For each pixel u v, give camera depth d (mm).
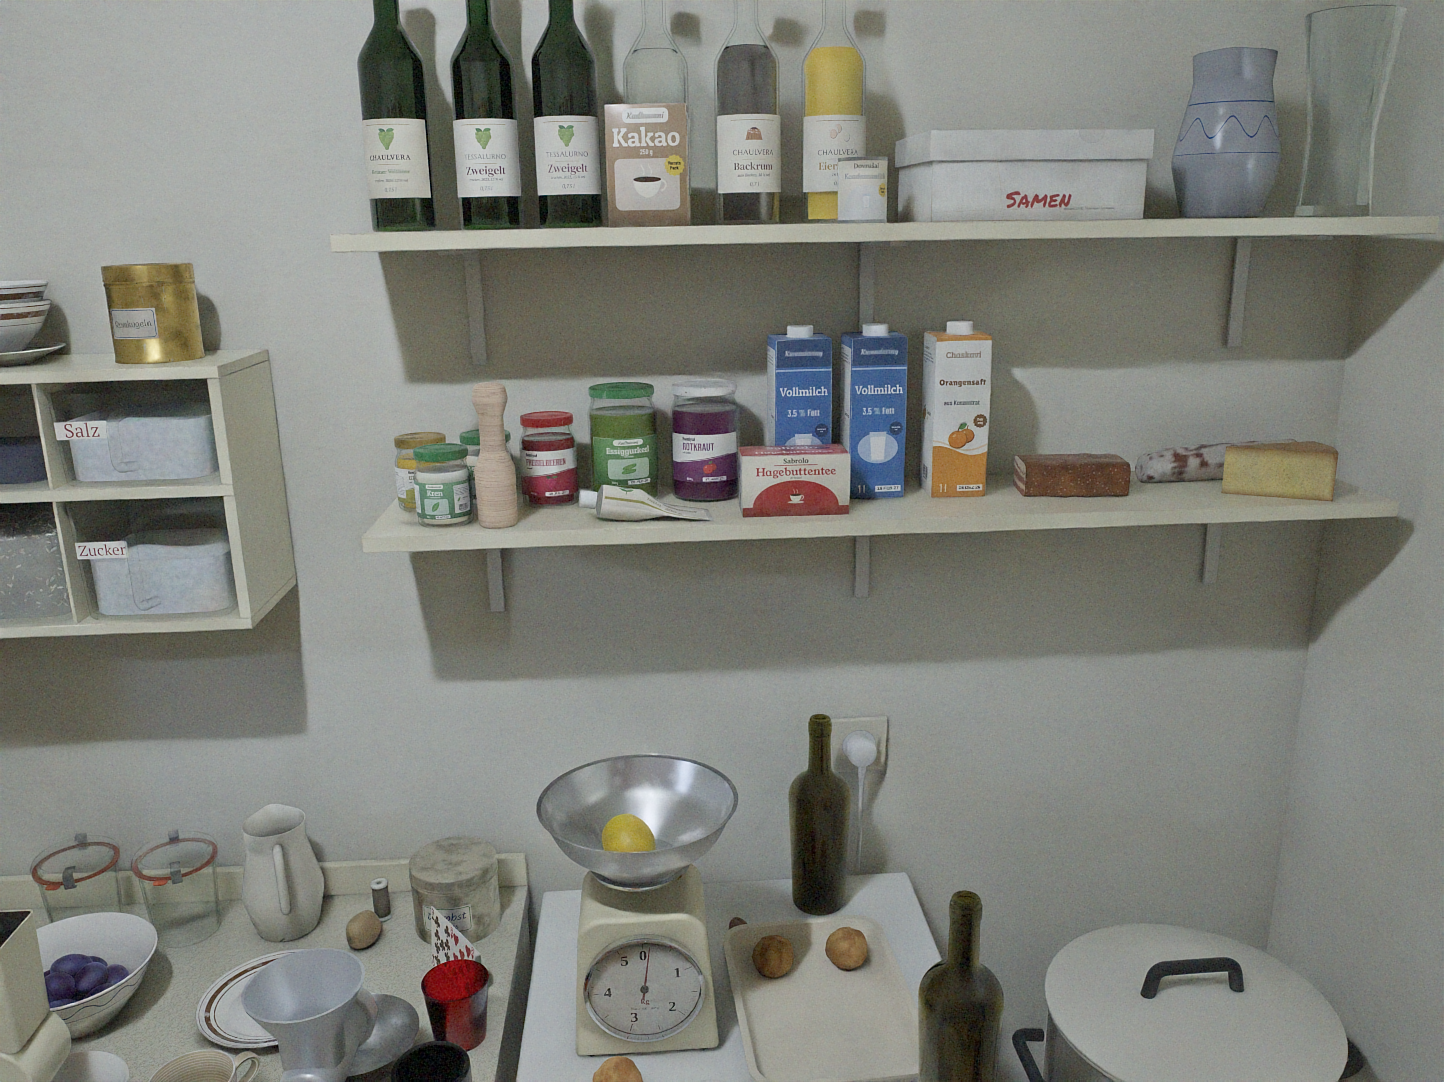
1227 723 1702
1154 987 1426
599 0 1374
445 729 1617
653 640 1602
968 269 1493
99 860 1635
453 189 1422
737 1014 1349
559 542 1324
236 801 1625
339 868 1645
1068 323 1521
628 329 1483
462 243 1226
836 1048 1329
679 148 1236
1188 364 1548
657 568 1574
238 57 1363
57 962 1387
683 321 1486
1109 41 1427
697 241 1243
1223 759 1718
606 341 1486
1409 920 1463
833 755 1660
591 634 1593
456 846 1593
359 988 1094
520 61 1387
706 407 1448
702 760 1658
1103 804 1724
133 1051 1341
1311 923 1690
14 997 1060
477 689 1604
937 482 1434
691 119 1419
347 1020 1170
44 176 1383
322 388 1476
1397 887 1486
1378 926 1528
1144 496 1430
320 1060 1094
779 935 1521
